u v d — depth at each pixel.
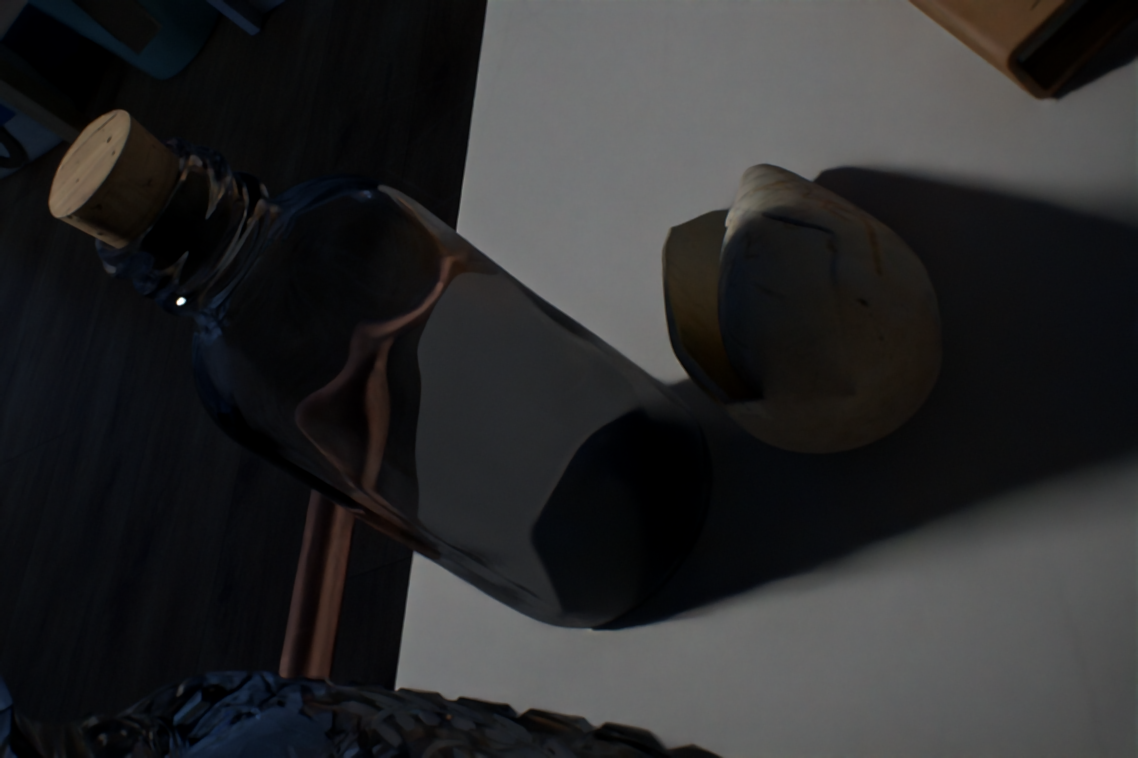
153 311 2.175
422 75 1.975
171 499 1.907
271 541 1.721
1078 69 0.237
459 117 1.868
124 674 1.796
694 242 0.263
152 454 1.990
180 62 2.485
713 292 0.255
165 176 0.204
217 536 1.799
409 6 2.083
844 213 0.222
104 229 0.203
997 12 0.238
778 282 0.214
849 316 0.209
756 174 0.252
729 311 0.220
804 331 0.210
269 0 2.360
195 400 1.980
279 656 1.616
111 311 2.265
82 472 2.094
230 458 1.859
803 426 0.217
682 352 0.231
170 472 1.939
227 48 2.421
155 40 2.452
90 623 1.899
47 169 2.693
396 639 1.504
